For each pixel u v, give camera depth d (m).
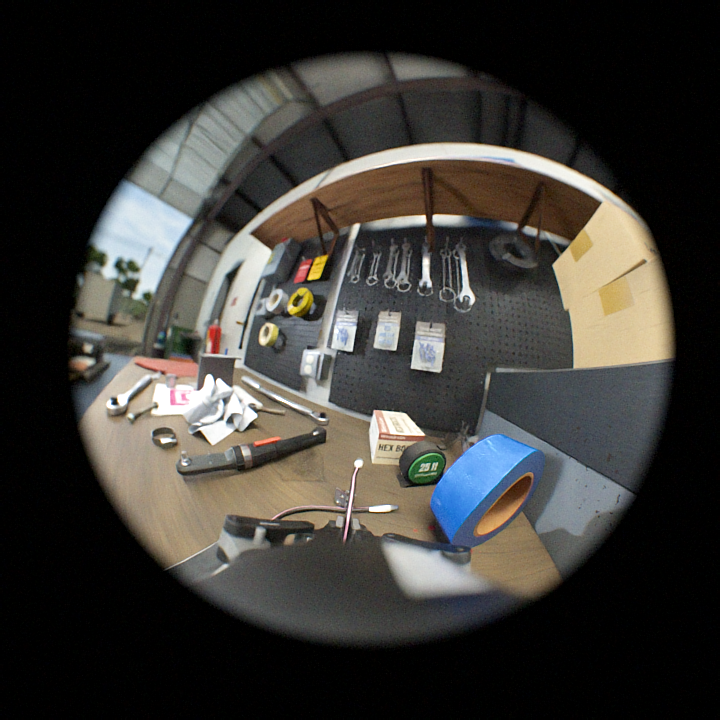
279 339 0.653
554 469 0.067
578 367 0.084
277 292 0.609
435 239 0.461
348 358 0.504
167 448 0.068
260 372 0.679
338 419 0.412
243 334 0.793
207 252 2.202
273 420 0.297
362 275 0.542
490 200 0.284
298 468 0.172
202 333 1.611
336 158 1.534
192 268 1.967
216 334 0.919
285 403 0.394
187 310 2.104
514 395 0.210
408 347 0.441
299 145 1.078
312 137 0.970
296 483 0.140
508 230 0.354
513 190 0.200
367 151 1.413
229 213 2.105
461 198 0.329
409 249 0.485
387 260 0.515
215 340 0.916
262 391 0.434
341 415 0.450
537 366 0.289
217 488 0.075
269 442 0.169
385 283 0.501
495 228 0.376
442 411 0.397
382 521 0.104
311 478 0.159
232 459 0.112
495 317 0.359
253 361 0.721
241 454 0.124
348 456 0.237
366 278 0.533
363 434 0.343
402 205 0.436
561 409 0.092
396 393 0.431
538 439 0.117
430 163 0.234
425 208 0.423
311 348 0.598
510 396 0.223
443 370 0.395
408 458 0.180
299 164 1.515
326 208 0.483
